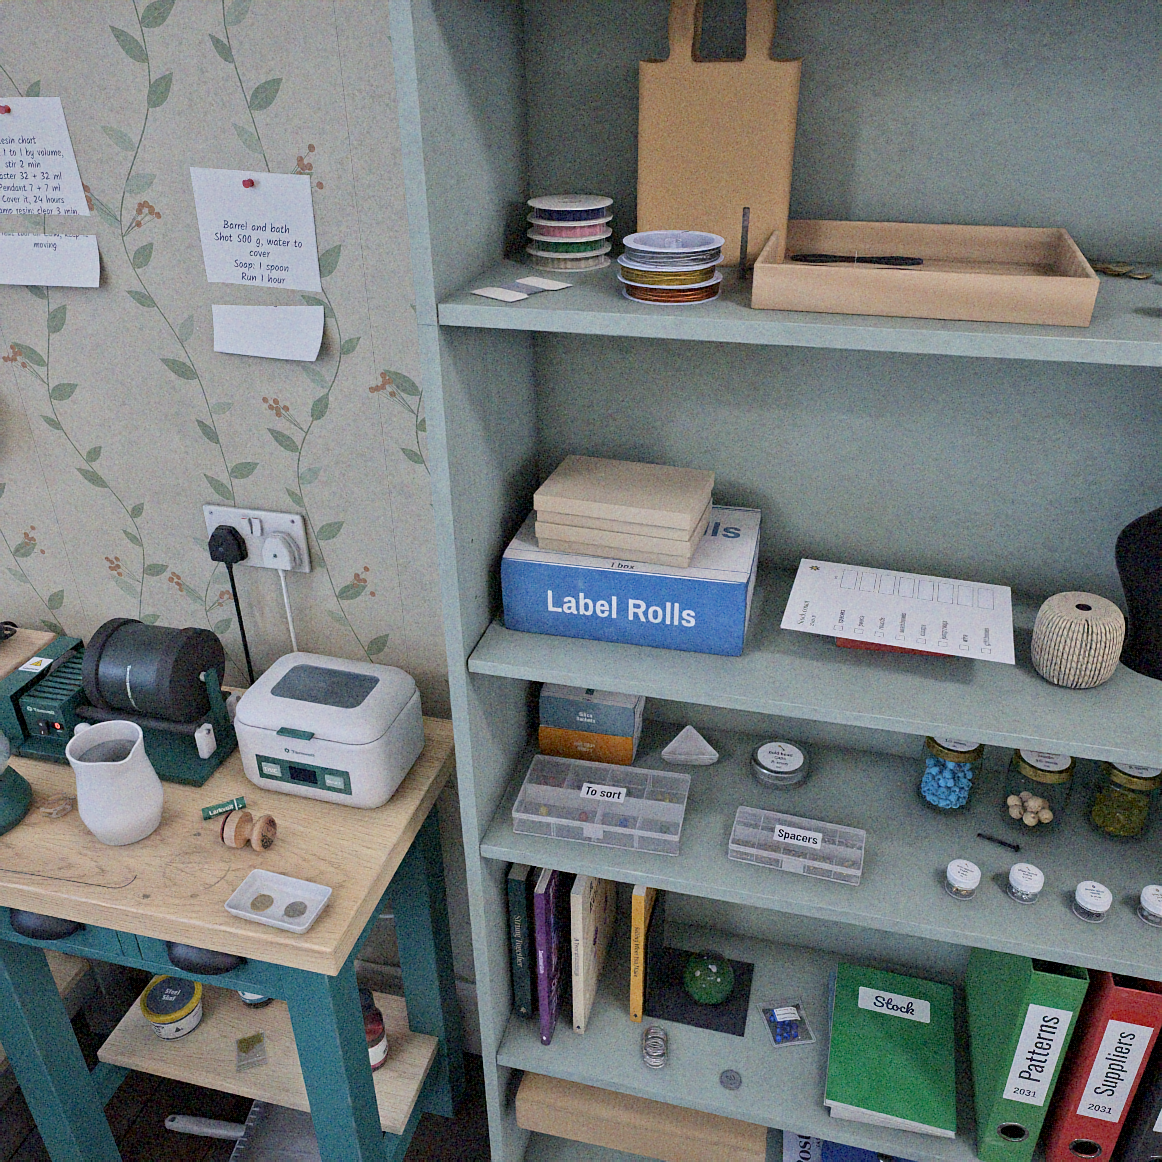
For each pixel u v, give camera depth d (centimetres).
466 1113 170.7
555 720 125.5
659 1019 136.9
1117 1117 111.4
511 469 110.7
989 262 93.8
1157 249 94.5
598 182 104.0
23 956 134.0
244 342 124.9
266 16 106.9
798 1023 136.2
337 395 126.2
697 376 111.0
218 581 145.4
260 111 111.8
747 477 115.2
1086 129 91.5
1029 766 111.8
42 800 126.8
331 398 126.6
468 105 87.5
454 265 88.5
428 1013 158.0
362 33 105.3
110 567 149.3
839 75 94.2
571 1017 137.4
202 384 130.4
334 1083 124.7
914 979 138.2
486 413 100.8
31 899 115.0
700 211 93.7
